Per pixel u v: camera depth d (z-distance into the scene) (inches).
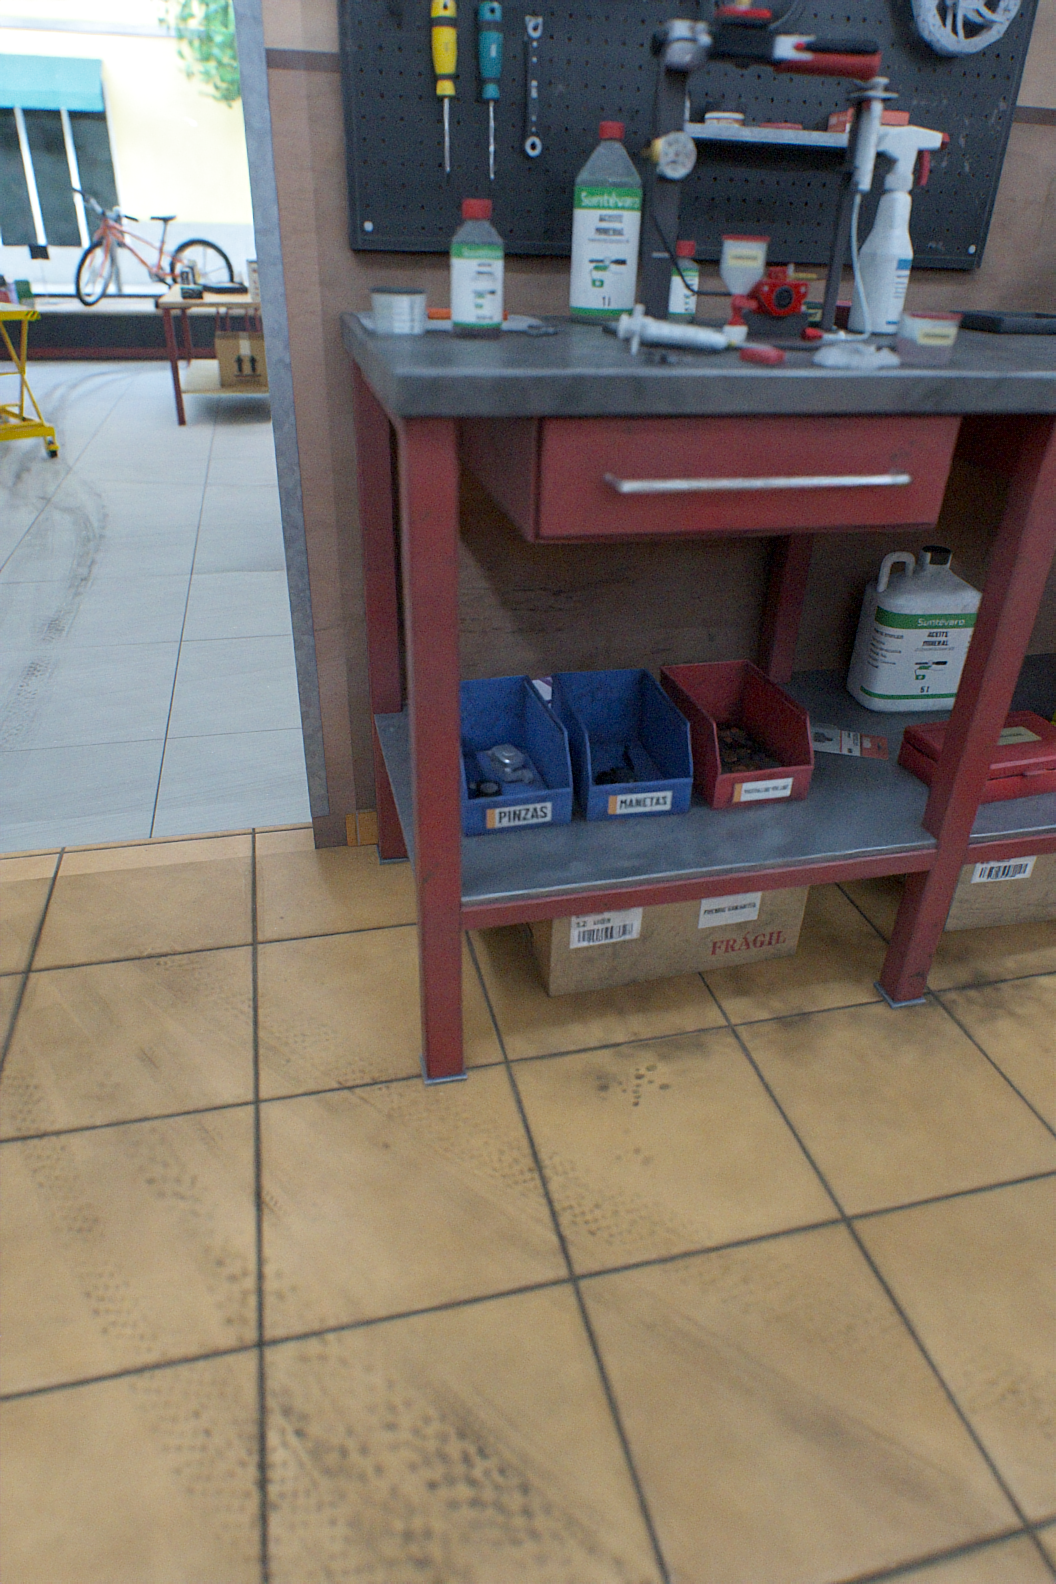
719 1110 51.93
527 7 49.55
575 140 53.03
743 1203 46.99
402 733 62.49
